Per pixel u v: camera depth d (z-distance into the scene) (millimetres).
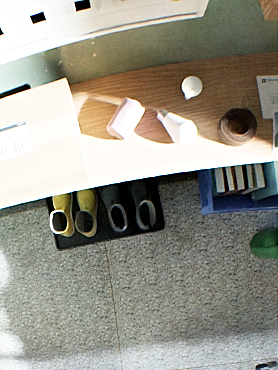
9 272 1725
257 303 1453
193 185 1374
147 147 667
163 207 1440
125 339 1680
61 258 1636
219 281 1474
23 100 601
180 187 1392
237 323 1508
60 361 1806
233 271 1442
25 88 649
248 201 1321
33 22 385
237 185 1157
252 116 559
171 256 1500
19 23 379
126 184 1424
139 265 1552
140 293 1591
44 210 1582
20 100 603
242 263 1419
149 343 1654
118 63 584
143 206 1428
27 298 1744
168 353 1644
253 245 1337
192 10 365
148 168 681
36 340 1804
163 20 391
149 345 1657
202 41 501
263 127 584
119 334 1680
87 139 693
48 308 1732
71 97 619
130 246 1535
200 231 1429
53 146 619
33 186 672
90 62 572
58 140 613
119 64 588
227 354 1565
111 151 689
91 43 503
